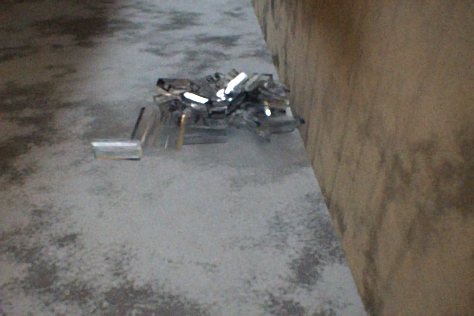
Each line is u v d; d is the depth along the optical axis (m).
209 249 0.726
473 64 0.329
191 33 1.683
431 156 0.402
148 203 0.828
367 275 0.603
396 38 0.463
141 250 0.726
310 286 0.659
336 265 0.693
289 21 1.084
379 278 0.557
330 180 0.774
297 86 1.029
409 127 0.445
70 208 0.819
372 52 0.535
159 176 0.901
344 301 0.636
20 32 1.724
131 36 1.662
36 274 0.686
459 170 0.357
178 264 0.699
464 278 0.359
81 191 0.862
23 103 1.194
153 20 1.835
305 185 0.868
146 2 2.087
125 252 0.723
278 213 0.799
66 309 0.630
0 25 1.807
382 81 0.509
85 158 0.961
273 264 0.697
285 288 0.657
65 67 1.409
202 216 0.795
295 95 1.062
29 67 1.413
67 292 0.656
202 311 0.624
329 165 0.775
